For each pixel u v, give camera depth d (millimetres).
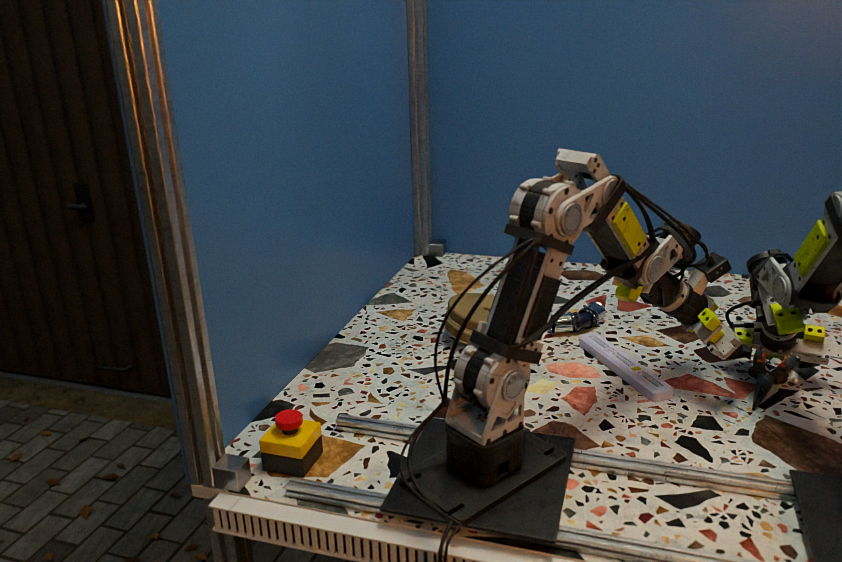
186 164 943
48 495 2445
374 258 1648
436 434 1067
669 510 931
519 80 1737
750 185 1662
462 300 1431
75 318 3047
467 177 1864
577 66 1685
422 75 1764
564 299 1621
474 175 1856
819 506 892
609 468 1007
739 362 1313
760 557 848
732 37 1567
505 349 886
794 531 888
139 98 822
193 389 944
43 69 2644
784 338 1151
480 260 1891
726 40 1572
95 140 2685
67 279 2981
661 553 831
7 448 2721
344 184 1447
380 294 1680
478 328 948
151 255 886
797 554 851
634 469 999
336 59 1362
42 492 2462
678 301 1132
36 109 2725
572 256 1853
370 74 1532
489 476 922
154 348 2983
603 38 1646
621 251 1029
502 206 1863
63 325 3088
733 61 1583
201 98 962
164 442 2735
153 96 810
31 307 3105
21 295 3115
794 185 1634
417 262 1889
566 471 973
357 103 1477
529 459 985
